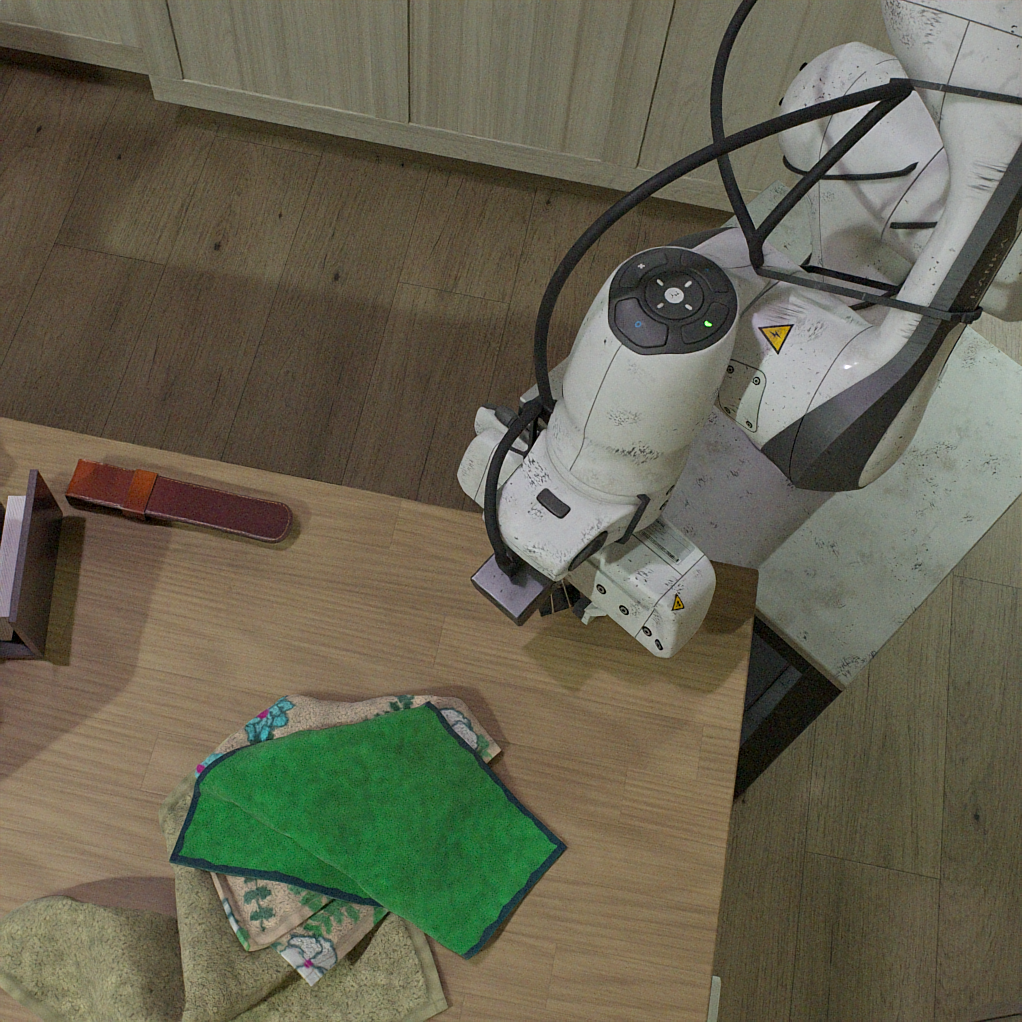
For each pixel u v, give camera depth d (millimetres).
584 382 717
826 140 926
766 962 1738
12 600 849
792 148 957
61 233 2174
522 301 2176
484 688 922
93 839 860
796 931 1758
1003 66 646
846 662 1133
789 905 1773
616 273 699
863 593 1163
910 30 663
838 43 1814
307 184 2253
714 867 878
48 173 2226
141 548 952
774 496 1199
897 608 1158
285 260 2180
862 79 914
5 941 812
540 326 701
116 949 785
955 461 1229
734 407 763
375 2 1900
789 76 1884
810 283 725
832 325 736
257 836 838
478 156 2156
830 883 1789
